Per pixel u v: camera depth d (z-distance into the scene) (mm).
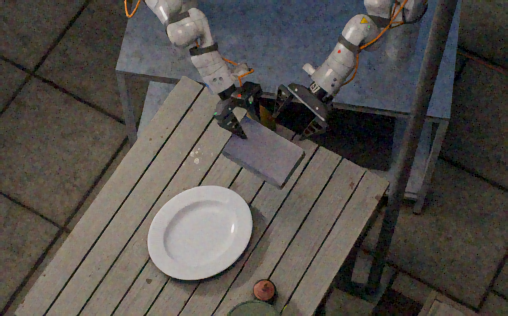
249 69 2833
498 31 4156
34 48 4341
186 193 3224
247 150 2878
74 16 4411
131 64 3499
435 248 3965
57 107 4224
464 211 4028
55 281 3137
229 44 3533
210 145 3331
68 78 4282
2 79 4280
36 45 4348
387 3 2819
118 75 3517
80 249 3181
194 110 3385
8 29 4381
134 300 3112
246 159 2872
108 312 3096
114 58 4323
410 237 3983
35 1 4440
